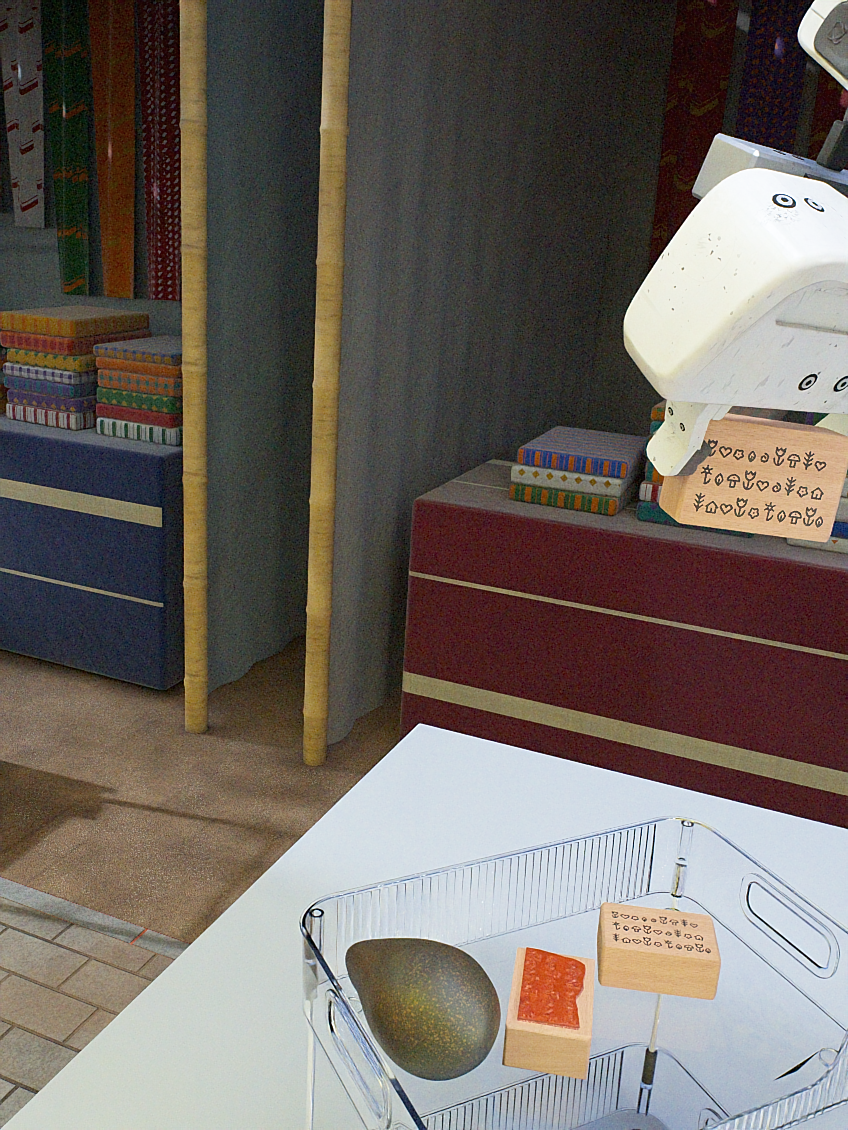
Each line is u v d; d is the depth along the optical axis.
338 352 2.746
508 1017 0.590
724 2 4.431
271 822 2.786
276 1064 0.852
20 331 3.452
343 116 2.569
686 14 4.511
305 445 3.657
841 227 0.368
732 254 0.362
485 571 2.880
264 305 3.278
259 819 2.796
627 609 2.751
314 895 1.064
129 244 5.860
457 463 3.630
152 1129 0.786
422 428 3.315
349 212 2.667
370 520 3.101
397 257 2.953
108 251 5.892
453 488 3.041
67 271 6.033
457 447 3.601
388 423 3.084
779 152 0.440
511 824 1.211
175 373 3.264
